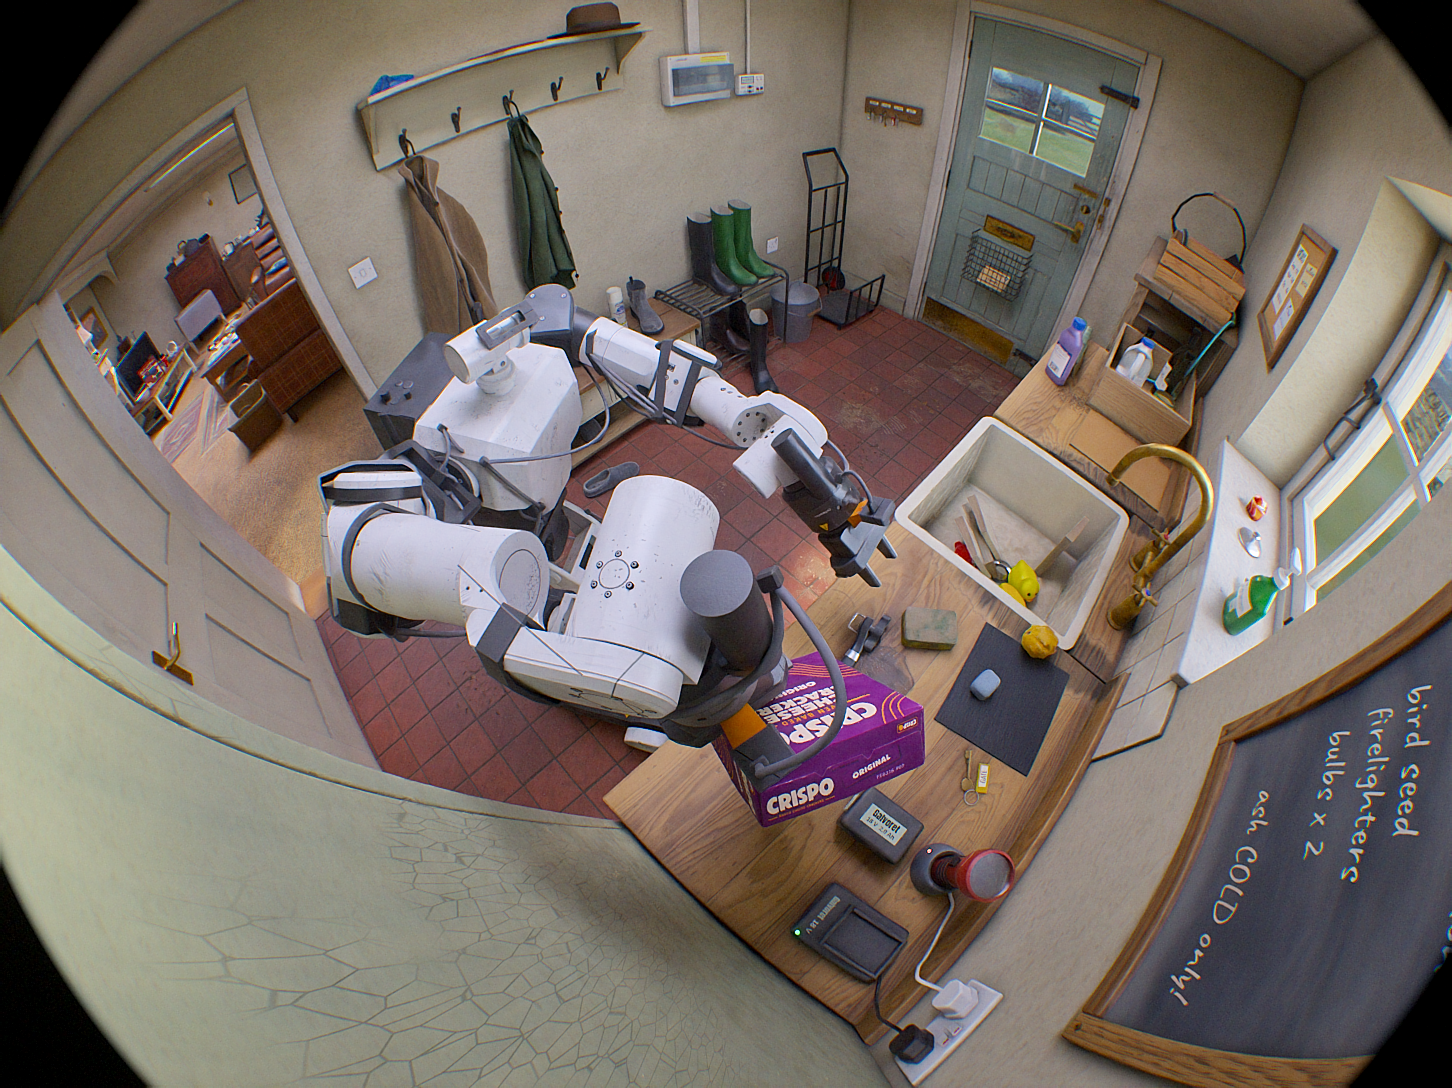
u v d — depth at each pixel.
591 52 1.176
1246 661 0.391
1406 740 0.092
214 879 0.058
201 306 3.500
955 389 2.578
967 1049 0.299
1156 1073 0.099
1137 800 0.443
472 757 1.528
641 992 0.237
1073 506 1.115
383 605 0.274
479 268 1.505
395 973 0.099
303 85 0.591
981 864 0.474
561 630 1.469
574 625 0.232
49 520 0.282
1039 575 1.173
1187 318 1.598
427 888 0.164
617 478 2.152
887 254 2.759
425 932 0.135
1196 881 0.239
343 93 0.719
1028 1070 0.209
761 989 0.426
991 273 2.323
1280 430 0.647
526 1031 0.124
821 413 2.448
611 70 1.285
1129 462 0.727
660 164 1.785
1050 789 0.675
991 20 1.258
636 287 2.083
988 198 2.045
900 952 0.558
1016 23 1.192
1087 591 0.904
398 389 0.634
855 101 2.099
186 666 0.702
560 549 1.042
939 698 0.786
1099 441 1.124
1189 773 0.377
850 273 3.067
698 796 0.706
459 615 0.260
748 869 0.643
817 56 1.793
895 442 2.340
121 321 2.675
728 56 1.488
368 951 0.097
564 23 1.028
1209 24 0.527
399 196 1.130
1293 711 0.246
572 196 1.623
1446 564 0.098
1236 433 0.779
